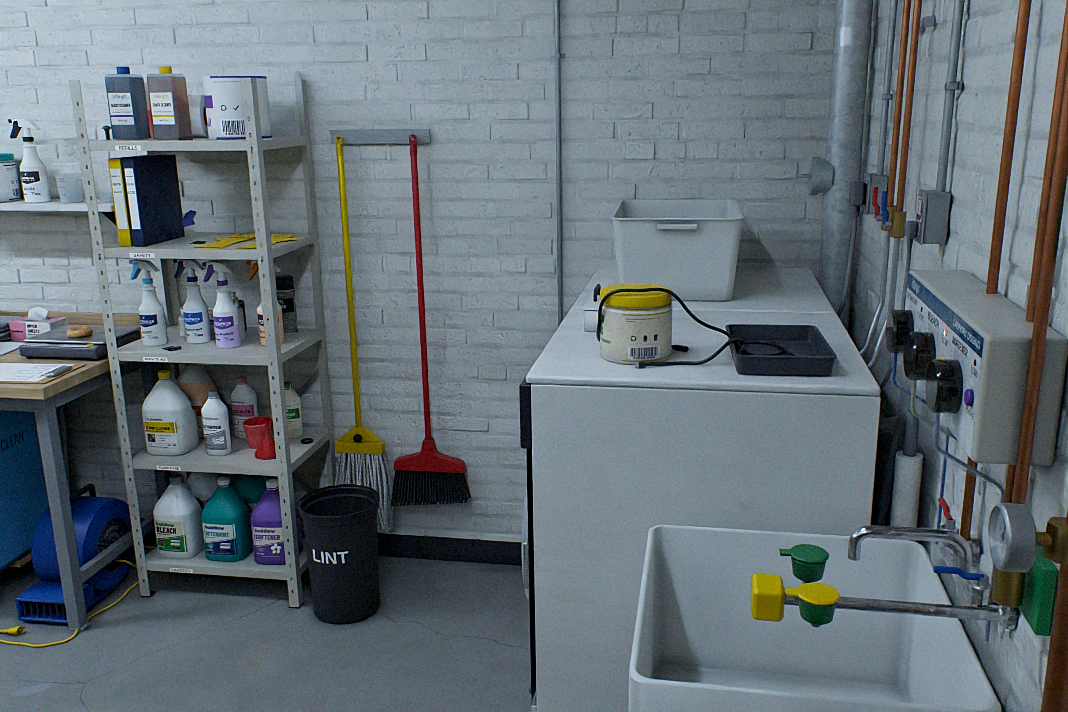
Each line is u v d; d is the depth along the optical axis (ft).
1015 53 4.663
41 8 11.341
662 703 4.756
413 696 9.518
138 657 10.287
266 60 11.025
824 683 6.504
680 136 10.453
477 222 11.079
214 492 11.367
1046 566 4.146
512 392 11.566
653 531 6.389
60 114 11.633
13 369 10.528
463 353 11.542
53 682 9.880
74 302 12.290
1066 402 4.153
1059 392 4.104
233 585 11.774
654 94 10.374
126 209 10.414
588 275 11.033
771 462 6.402
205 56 11.143
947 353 4.725
